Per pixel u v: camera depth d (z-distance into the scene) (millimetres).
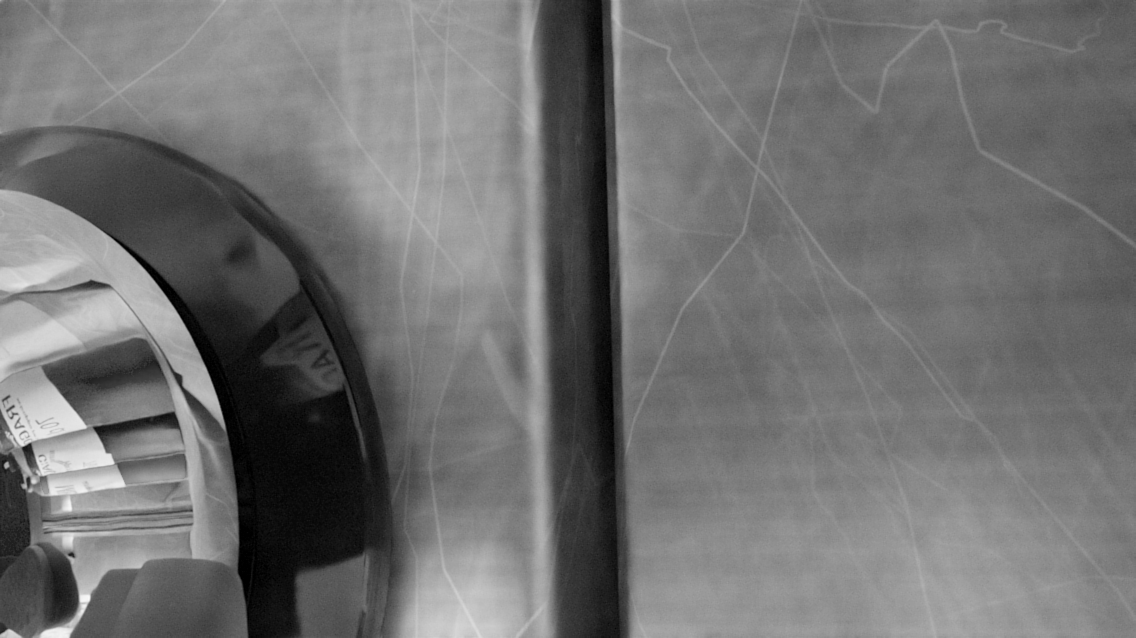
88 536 206
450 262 226
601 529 229
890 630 204
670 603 213
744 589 210
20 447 204
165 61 243
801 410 208
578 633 223
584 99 231
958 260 202
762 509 210
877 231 206
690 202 214
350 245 231
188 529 212
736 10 213
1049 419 198
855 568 205
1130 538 194
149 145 238
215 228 231
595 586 227
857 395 206
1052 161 199
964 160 202
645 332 216
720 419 212
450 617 224
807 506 208
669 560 214
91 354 212
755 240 211
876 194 206
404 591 227
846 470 206
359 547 223
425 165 227
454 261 226
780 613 208
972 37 202
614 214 221
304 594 222
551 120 225
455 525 224
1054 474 197
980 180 202
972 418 201
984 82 202
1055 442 198
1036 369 199
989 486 200
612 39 221
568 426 224
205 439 215
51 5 250
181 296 227
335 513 223
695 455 213
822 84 209
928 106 204
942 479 202
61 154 240
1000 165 201
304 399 224
